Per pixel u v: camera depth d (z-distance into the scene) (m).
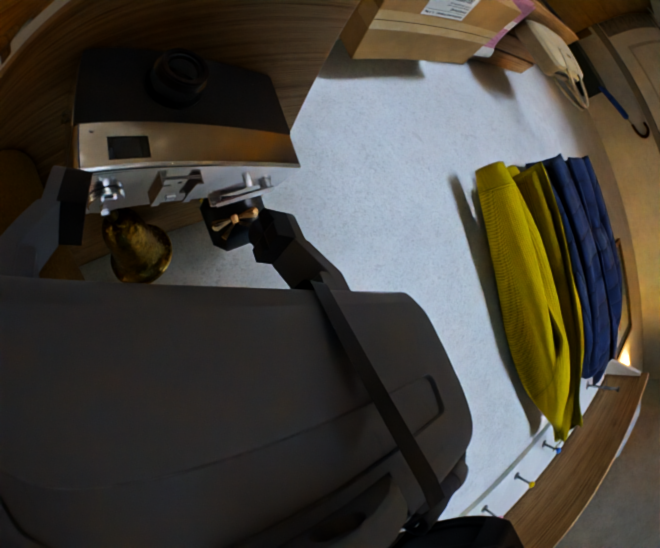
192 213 0.355
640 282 1.375
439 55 0.506
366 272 0.521
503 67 0.820
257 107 0.144
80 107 0.069
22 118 0.067
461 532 0.076
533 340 0.600
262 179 0.156
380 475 0.062
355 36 0.416
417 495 0.065
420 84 0.640
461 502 0.569
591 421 0.764
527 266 0.527
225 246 0.282
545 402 0.612
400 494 0.052
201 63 0.103
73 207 0.057
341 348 0.082
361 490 0.056
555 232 0.556
